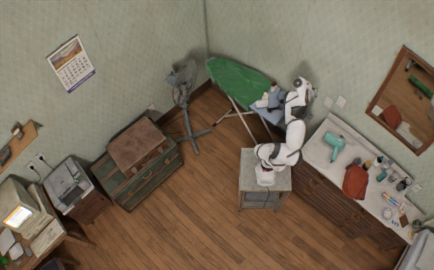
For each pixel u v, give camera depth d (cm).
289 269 236.6
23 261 166.0
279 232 258.8
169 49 258.3
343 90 196.9
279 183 213.9
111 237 256.9
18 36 126.1
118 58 214.9
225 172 297.1
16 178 185.3
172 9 225.6
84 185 211.6
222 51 288.9
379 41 142.4
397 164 193.7
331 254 241.1
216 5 240.6
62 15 146.3
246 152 229.9
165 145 253.3
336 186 199.5
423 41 114.7
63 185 203.0
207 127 328.8
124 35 204.1
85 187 214.2
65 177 207.2
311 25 178.6
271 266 239.7
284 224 263.1
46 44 149.7
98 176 243.5
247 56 262.8
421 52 120.5
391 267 222.1
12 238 176.0
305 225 260.9
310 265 237.0
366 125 199.6
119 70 224.5
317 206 247.9
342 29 160.0
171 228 264.1
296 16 183.1
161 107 308.6
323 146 212.1
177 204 278.3
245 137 320.1
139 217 270.2
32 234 175.9
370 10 132.5
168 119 334.3
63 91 187.1
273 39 219.3
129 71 235.1
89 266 236.8
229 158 306.1
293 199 277.3
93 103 222.4
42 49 149.2
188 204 278.2
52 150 209.9
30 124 169.4
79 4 151.8
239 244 253.9
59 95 185.8
